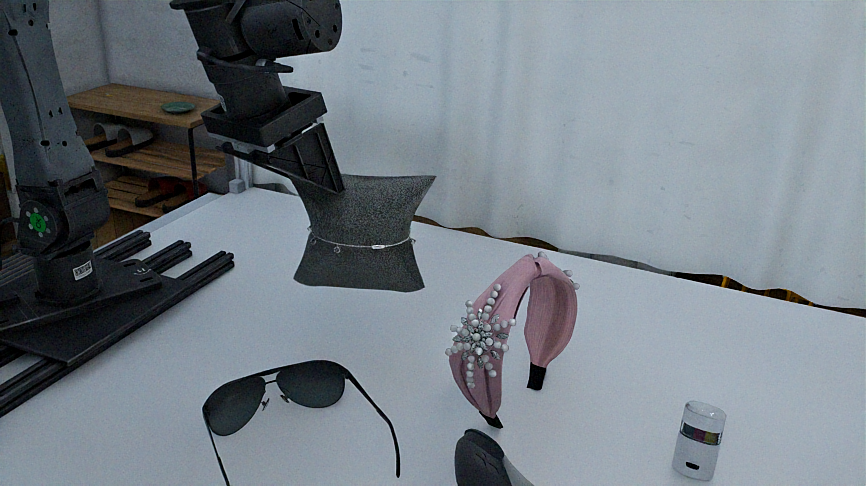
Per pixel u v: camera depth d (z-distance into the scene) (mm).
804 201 984
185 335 882
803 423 779
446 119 1115
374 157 1191
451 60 1077
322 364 761
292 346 870
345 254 792
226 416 726
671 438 751
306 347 869
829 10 880
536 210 1134
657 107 1002
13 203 2980
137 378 806
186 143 3293
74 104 3007
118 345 859
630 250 1093
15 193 2962
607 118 1030
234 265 1034
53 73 785
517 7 1009
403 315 939
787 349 902
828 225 968
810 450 742
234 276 1012
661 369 856
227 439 726
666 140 1013
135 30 3168
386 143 1172
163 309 921
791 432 766
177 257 1036
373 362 848
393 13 1092
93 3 3163
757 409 797
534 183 1118
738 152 992
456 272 1045
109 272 933
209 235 1120
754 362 875
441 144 1137
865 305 993
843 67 910
